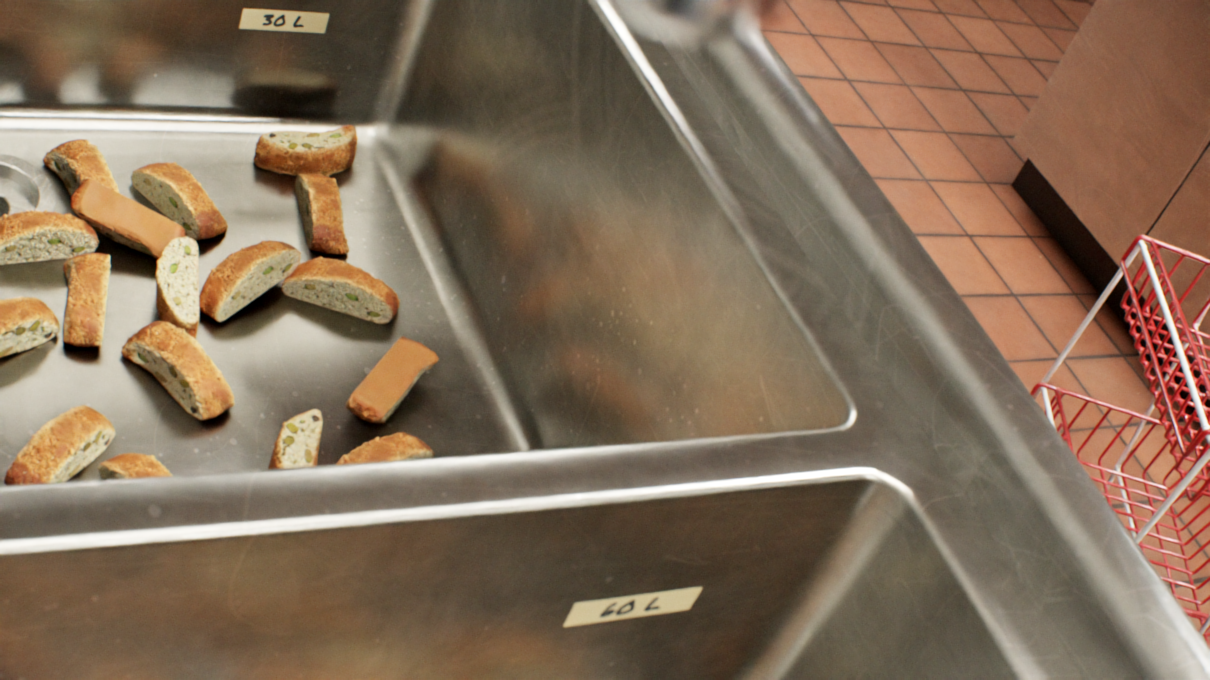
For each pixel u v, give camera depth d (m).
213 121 1.277
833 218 0.862
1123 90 2.622
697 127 0.948
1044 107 2.795
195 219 1.163
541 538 0.686
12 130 1.191
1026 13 3.690
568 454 0.696
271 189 1.253
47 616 0.592
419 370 1.115
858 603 0.797
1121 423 2.501
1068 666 0.705
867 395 0.806
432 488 0.652
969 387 0.774
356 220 1.260
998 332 2.571
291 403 1.086
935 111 3.103
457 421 1.128
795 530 0.772
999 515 0.751
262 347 1.117
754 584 0.798
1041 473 0.735
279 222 1.226
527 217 1.121
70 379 1.030
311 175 1.248
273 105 1.296
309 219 1.211
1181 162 2.517
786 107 0.912
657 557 0.738
